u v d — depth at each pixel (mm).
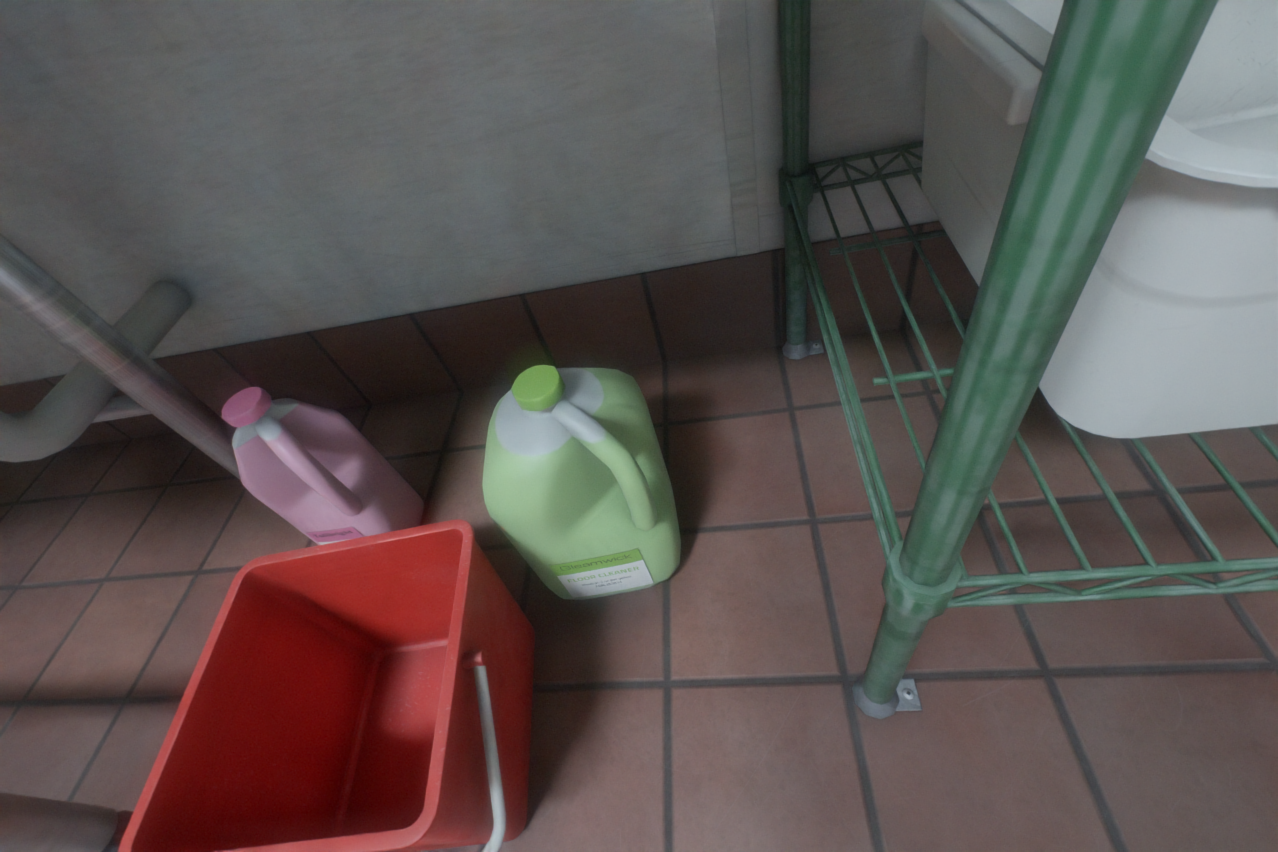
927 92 434
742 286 694
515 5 483
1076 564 507
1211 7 100
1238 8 407
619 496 524
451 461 770
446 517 709
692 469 670
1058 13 414
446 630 581
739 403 719
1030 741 435
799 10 456
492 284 709
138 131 576
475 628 430
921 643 495
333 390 866
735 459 665
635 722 507
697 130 557
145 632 701
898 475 604
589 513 506
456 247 669
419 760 523
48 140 587
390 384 852
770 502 618
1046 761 425
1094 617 478
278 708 475
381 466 646
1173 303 233
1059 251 137
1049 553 519
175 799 383
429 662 583
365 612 545
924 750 446
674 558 565
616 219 634
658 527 517
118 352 557
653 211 625
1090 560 507
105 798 575
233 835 415
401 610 546
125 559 793
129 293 739
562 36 500
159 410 604
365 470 633
